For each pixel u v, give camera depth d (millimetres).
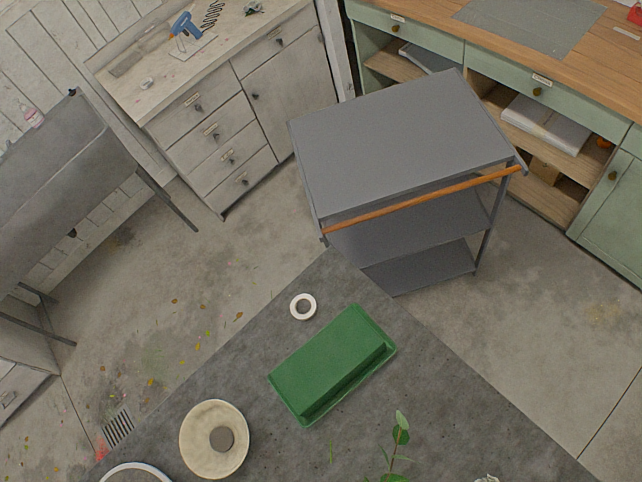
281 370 796
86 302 2227
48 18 1452
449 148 1064
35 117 1627
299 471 770
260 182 2337
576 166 1467
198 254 2195
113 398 1897
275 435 815
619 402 1383
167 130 1611
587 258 1690
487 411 744
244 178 2124
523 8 1285
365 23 1704
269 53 1719
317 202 1077
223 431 822
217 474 759
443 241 1367
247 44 1578
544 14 1248
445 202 1436
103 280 2273
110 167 1612
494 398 752
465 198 1425
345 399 820
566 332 1569
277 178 2321
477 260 1645
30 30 1428
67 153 1816
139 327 2061
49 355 2058
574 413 1415
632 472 1249
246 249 2137
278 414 835
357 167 1103
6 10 1306
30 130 1674
